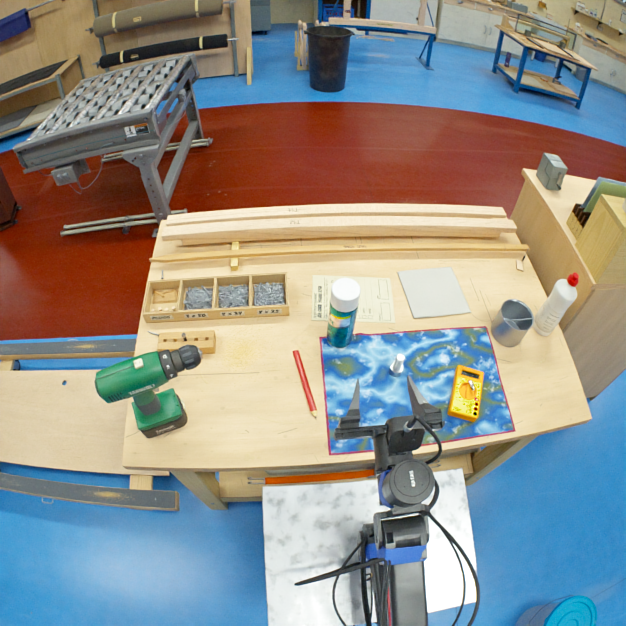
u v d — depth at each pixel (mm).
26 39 2895
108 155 2919
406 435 529
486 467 1312
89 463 1469
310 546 745
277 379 966
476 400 901
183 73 2371
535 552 1348
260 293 1085
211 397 938
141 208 2547
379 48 4504
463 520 763
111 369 708
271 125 3135
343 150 2911
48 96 3586
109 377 699
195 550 1414
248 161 2822
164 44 3183
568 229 1068
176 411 848
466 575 689
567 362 980
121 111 1828
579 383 941
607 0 3948
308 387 947
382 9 4530
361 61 4134
